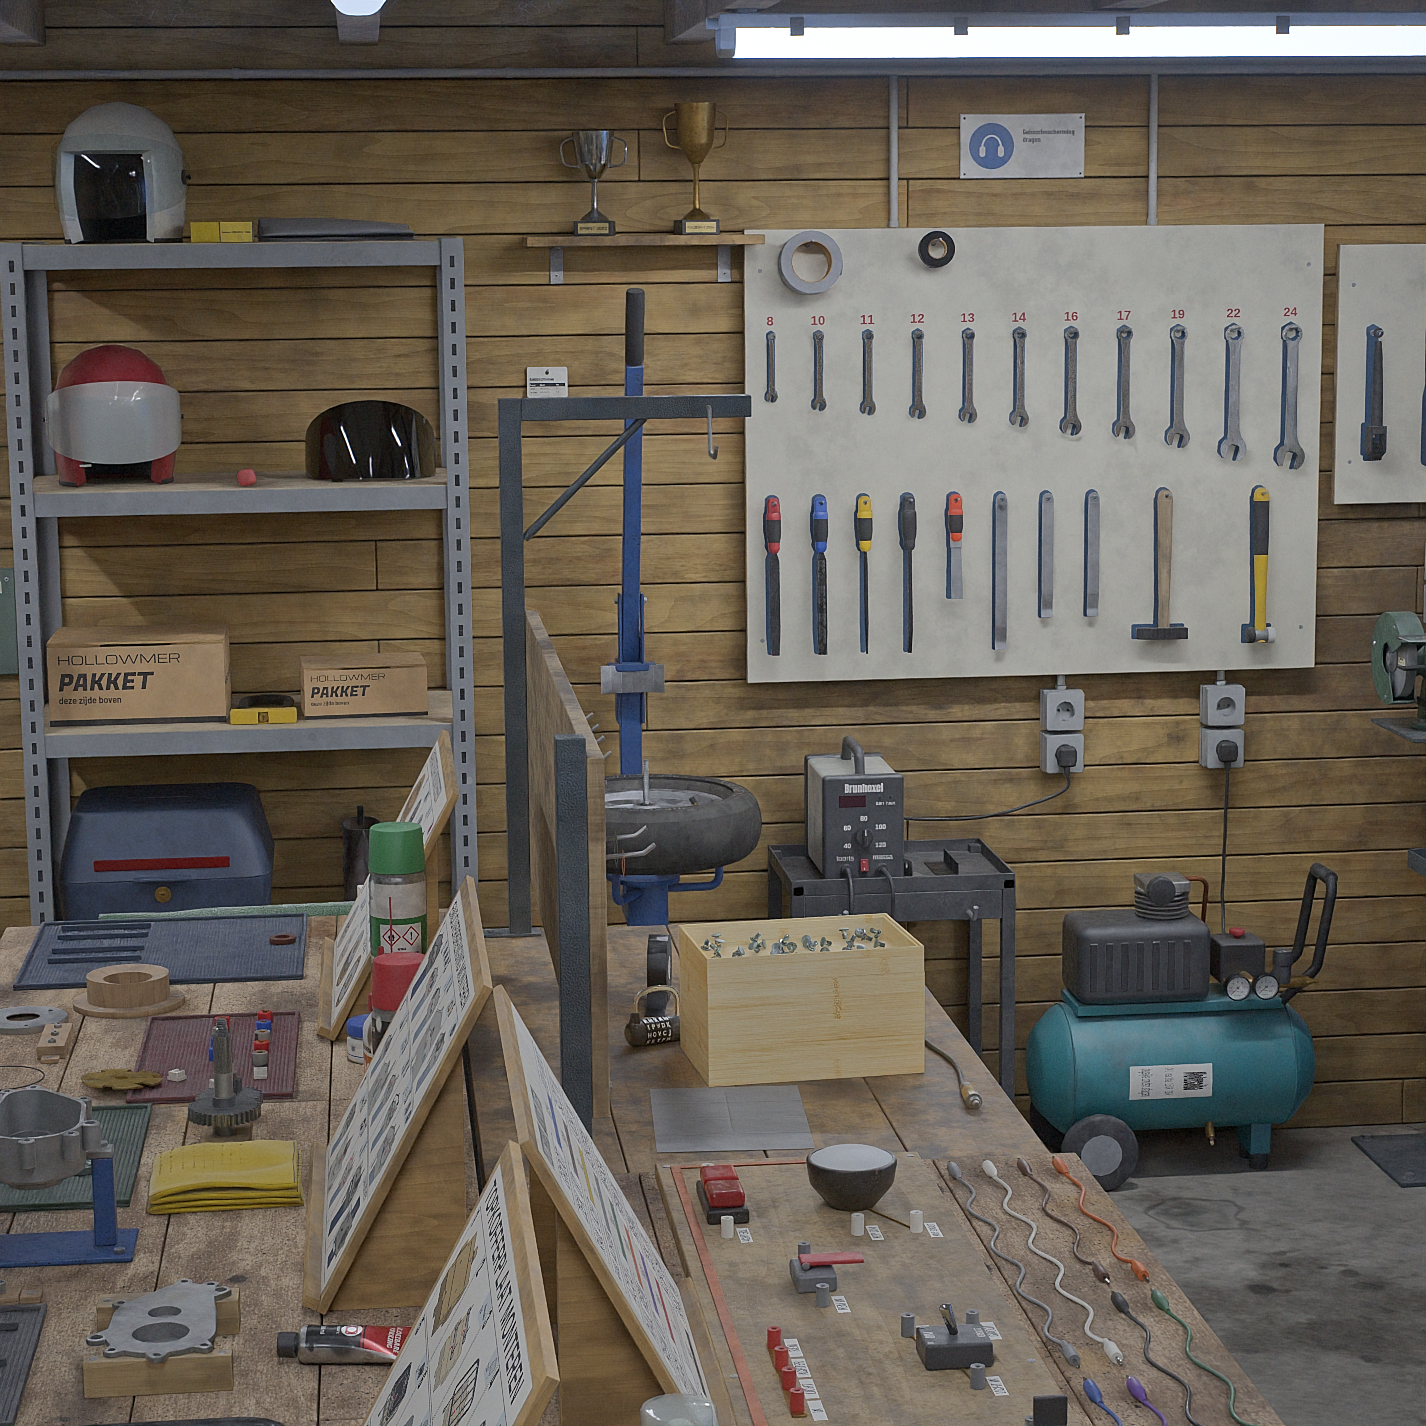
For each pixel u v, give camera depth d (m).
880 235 5.658
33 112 5.493
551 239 5.507
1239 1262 5.314
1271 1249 5.380
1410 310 5.798
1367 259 5.772
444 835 5.795
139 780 5.708
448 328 5.240
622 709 5.679
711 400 4.073
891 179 5.668
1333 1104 6.090
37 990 3.770
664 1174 2.956
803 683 5.826
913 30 4.722
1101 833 5.942
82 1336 2.589
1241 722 5.878
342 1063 3.427
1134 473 5.787
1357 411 5.817
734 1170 2.872
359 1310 2.644
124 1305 2.560
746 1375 2.434
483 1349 1.896
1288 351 5.767
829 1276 2.623
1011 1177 2.994
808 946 3.523
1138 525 5.804
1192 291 5.743
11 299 5.148
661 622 5.776
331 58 5.538
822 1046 3.443
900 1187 2.909
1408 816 6.010
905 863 5.667
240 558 5.664
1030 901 5.947
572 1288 2.194
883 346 5.692
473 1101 3.440
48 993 3.755
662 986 3.602
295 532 5.668
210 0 5.498
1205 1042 5.723
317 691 5.399
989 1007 5.973
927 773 5.882
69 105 5.499
